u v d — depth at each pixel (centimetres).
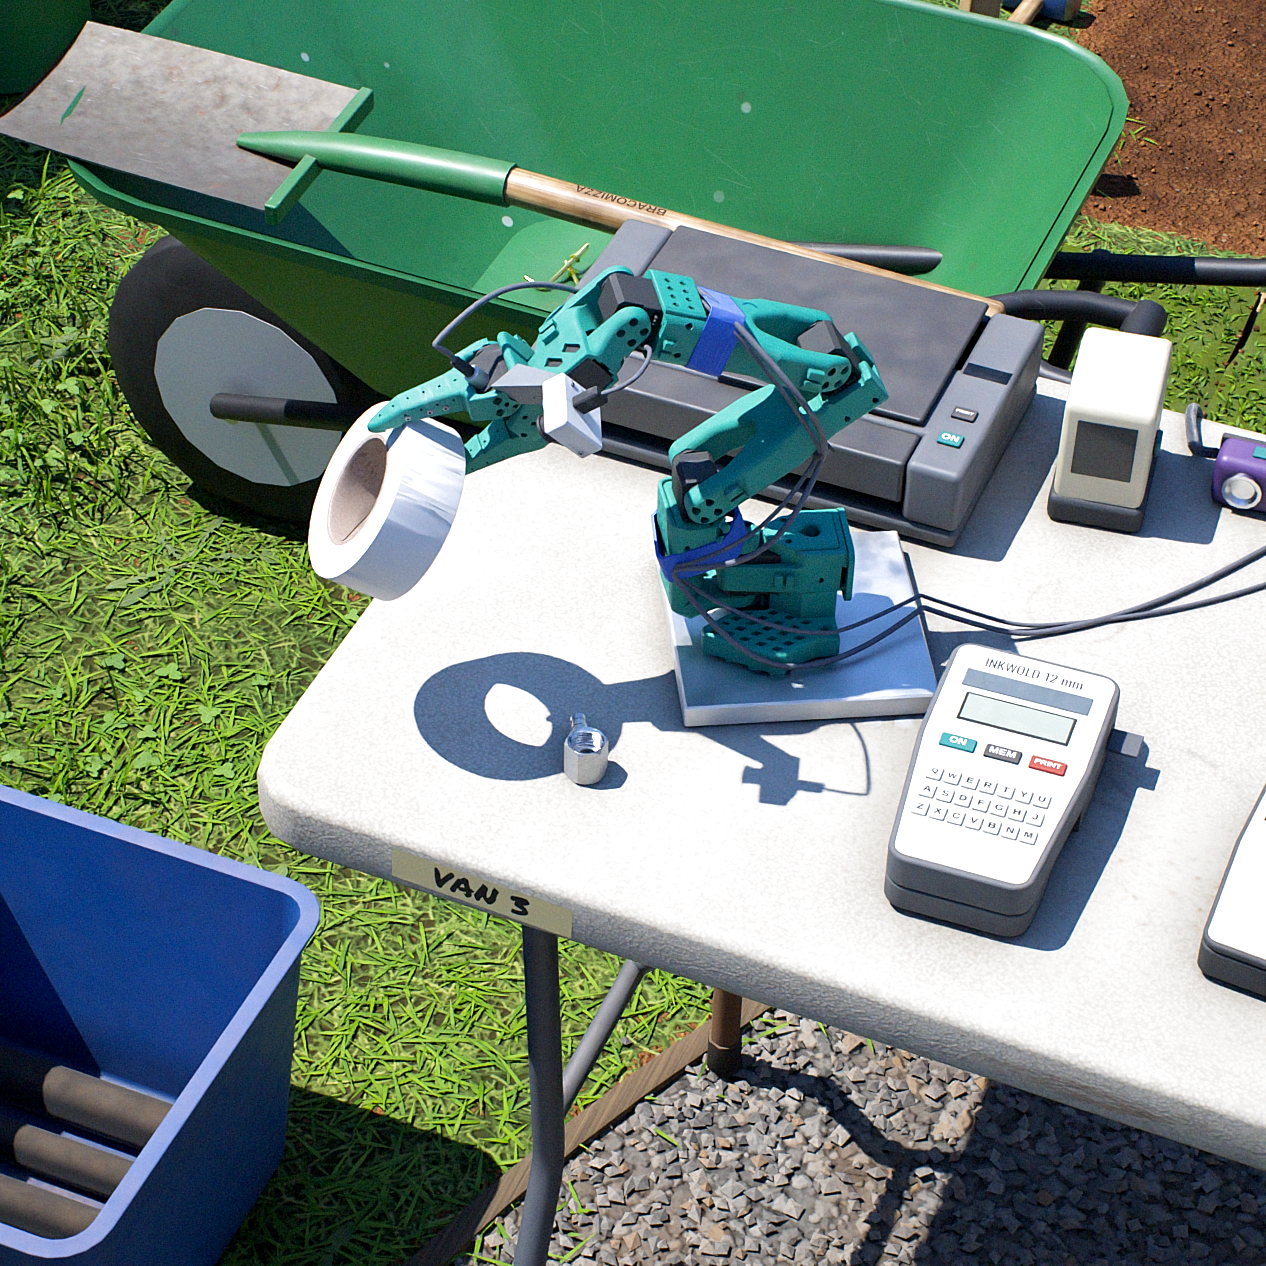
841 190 306.7
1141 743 197.3
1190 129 391.5
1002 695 197.3
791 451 194.2
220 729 308.3
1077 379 212.6
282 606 321.8
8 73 388.0
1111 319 261.3
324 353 311.1
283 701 311.6
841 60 303.3
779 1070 278.4
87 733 307.7
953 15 299.1
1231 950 184.0
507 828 194.2
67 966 269.0
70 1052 275.1
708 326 187.1
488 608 209.4
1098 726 195.4
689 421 216.3
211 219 272.0
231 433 322.8
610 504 217.7
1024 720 195.5
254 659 316.0
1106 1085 182.0
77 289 361.8
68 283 362.6
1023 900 185.9
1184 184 382.6
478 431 290.7
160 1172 238.6
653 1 308.3
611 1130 273.0
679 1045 278.9
